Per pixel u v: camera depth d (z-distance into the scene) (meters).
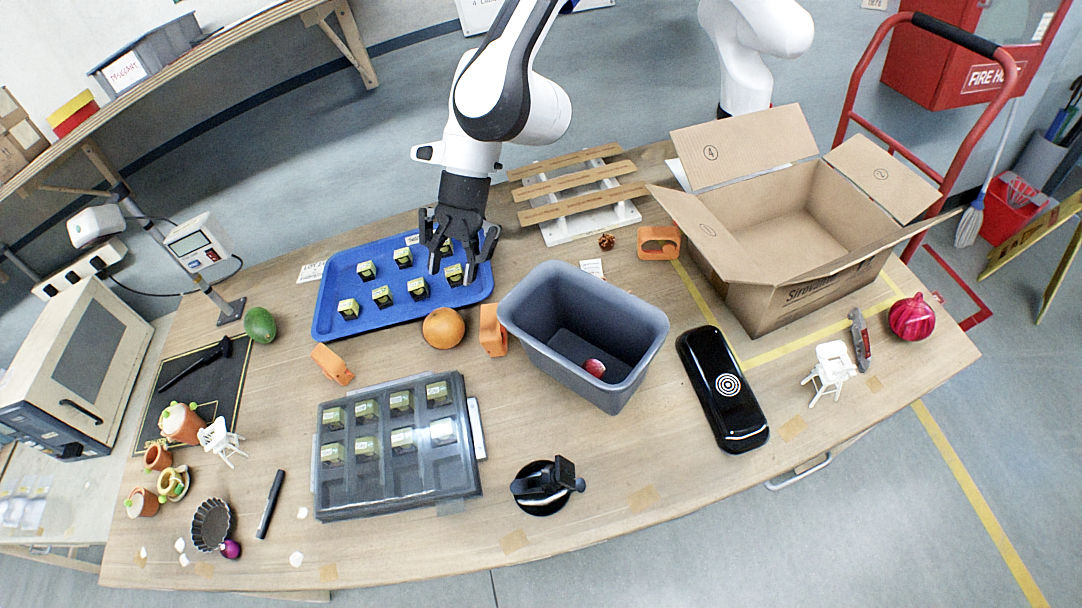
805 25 0.544
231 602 1.073
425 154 0.582
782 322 0.581
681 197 0.604
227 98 0.697
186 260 0.702
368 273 0.832
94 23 0.488
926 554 0.788
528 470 0.525
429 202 1.016
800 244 0.685
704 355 0.569
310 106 0.766
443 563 0.468
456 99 0.438
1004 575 0.653
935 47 0.724
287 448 0.618
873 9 0.785
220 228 0.715
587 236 0.813
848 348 0.541
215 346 0.793
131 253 0.873
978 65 0.708
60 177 0.659
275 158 0.826
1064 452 0.771
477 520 0.502
